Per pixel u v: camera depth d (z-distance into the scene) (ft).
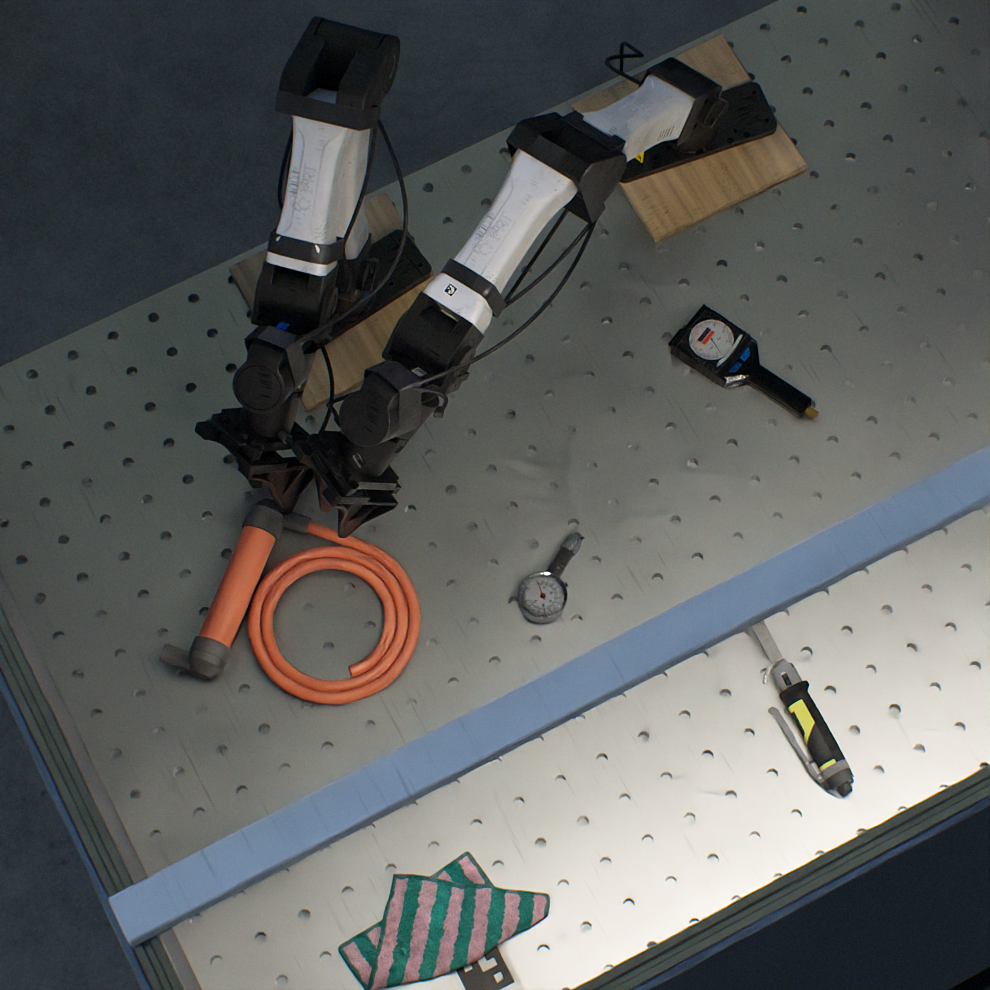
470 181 9.845
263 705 9.053
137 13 13.560
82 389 9.526
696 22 13.508
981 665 9.085
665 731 9.003
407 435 8.664
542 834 8.866
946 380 9.538
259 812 8.906
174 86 13.389
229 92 13.373
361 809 5.924
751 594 6.115
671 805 8.901
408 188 9.836
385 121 13.299
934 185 9.819
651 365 9.542
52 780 6.014
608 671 6.045
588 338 9.587
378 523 9.312
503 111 13.315
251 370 8.630
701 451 9.408
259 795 8.929
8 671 6.115
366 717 9.032
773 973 6.497
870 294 9.645
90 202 13.133
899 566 9.230
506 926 8.668
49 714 6.073
